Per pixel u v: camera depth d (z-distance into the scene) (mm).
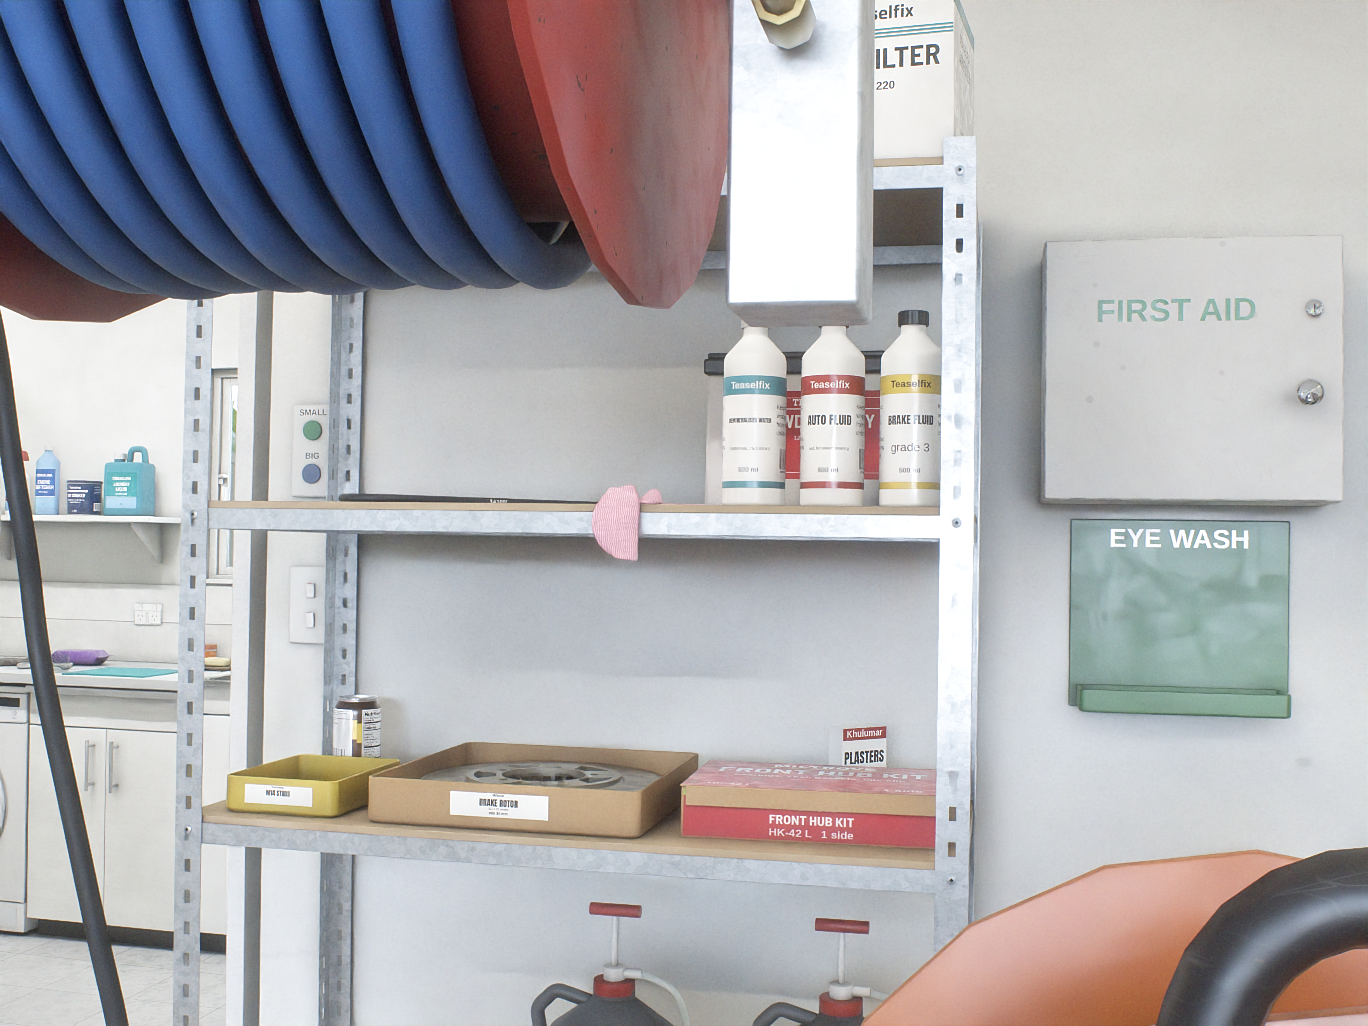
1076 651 1917
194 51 383
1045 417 1812
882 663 1976
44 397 5471
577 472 2078
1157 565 1897
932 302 1974
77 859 551
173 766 4686
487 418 2110
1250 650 1868
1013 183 1955
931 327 1974
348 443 2143
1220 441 1764
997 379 1953
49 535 5450
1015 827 1932
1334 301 1739
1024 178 1952
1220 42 1900
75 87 394
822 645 1995
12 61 395
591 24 391
